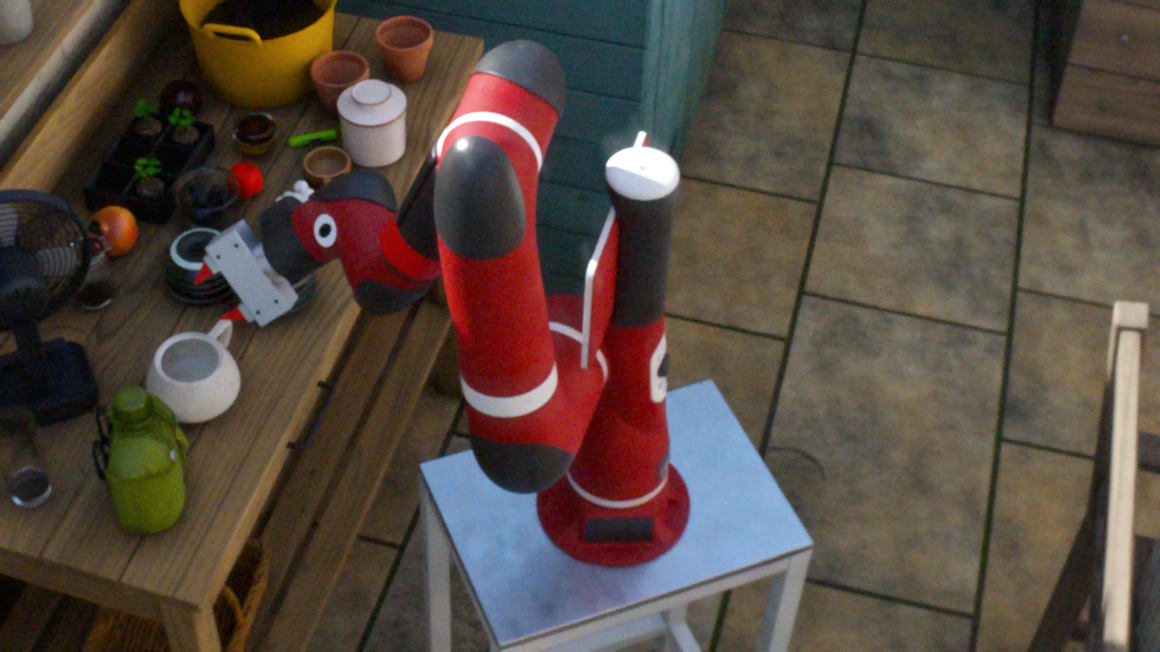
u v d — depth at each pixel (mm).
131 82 2888
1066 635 2787
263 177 2691
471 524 2272
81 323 2463
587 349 1917
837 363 3497
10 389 2321
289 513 2951
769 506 2268
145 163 2596
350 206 2148
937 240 3758
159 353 2302
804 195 3892
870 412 3392
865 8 4434
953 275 3673
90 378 2332
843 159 3981
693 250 3772
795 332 3570
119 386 2368
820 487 3255
